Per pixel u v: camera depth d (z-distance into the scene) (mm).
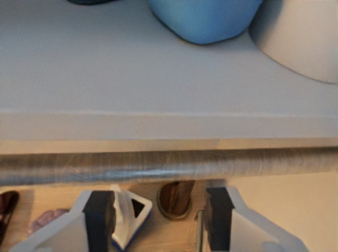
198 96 154
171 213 595
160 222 595
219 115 147
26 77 137
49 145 557
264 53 217
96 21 200
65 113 125
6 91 126
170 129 147
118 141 589
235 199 92
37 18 185
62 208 574
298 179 374
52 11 197
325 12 172
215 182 683
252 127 160
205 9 165
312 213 347
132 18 216
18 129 126
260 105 160
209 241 94
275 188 427
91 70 152
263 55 214
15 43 157
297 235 375
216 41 201
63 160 177
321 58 187
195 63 182
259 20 220
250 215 82
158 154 197
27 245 71
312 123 169
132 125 139
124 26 203
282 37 198
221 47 209
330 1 167
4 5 189
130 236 514
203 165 201
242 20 191
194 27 176
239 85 172
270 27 206
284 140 405
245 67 193
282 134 171
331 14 170
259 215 82
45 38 168
